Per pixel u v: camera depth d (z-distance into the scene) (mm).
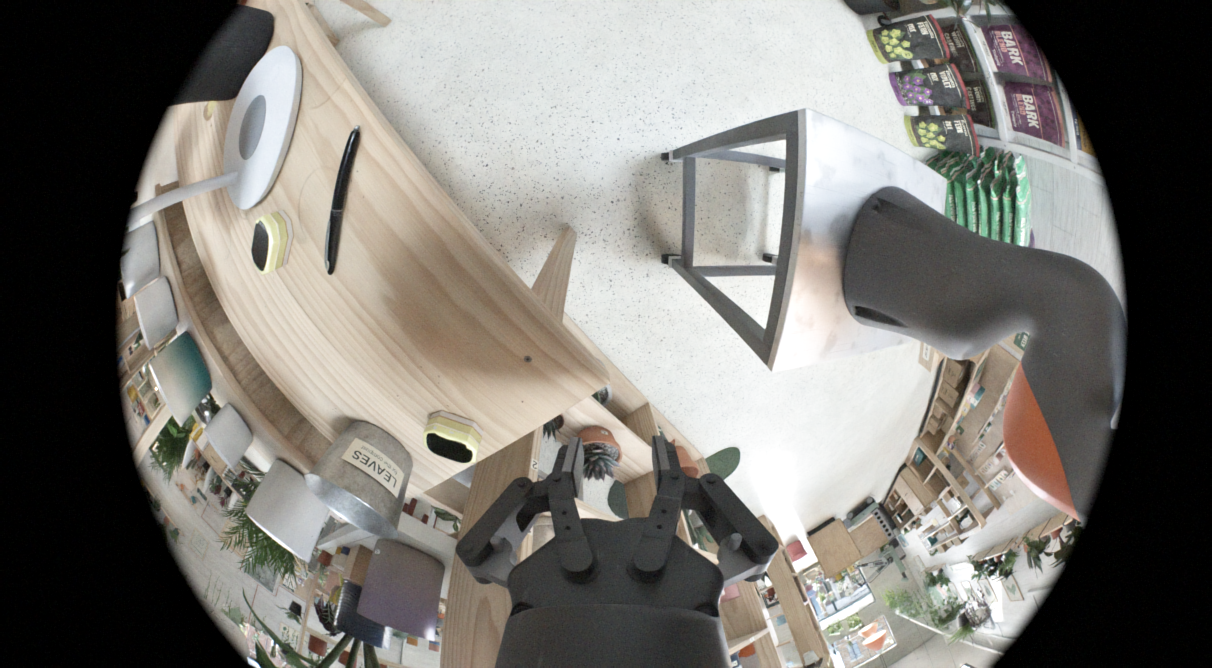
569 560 82
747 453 1596
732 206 913
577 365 257
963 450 1629
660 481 147
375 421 265
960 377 1433
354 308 201
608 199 865
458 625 207
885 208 272
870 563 2386
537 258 926
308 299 185
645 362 1169
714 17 565
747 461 1643
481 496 420
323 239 165
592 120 740
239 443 146
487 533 97
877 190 278
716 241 968
